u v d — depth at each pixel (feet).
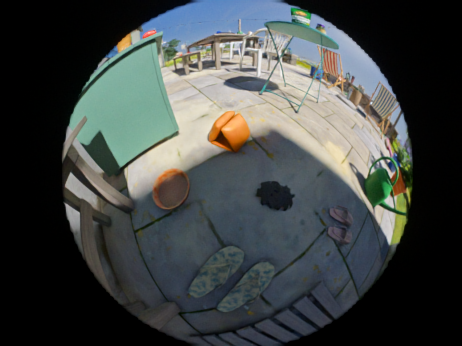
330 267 0.860
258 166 1.646
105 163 1.136
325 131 2.143
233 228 1.243
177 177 1.560
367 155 1.883
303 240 1.131
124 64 0.407
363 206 1.230
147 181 1.521
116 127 0.988
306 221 1.247
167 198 1.393
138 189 1.447
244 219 1.294
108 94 0.536
